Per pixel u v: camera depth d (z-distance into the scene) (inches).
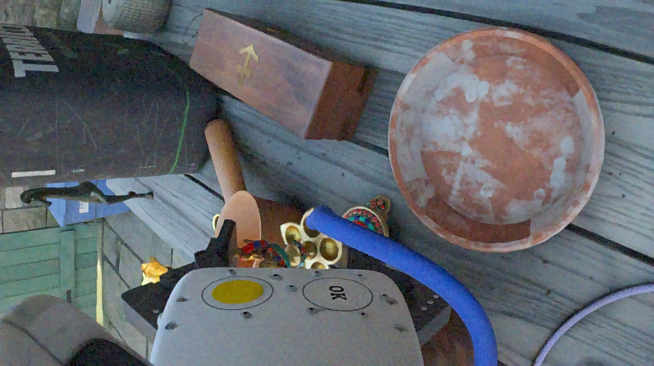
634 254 8.54
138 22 19.00
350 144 13.41
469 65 10.43
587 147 8.36
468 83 10.49
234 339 5.17
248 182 16.72
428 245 11.86
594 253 8.90
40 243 97.08
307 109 11.37
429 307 7.28
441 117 11.07
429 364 7.69
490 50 9.82
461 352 9.57
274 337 5.23
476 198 10.58
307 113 11.38
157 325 6.39
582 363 9.07
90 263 110.83
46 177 13.01
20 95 11.18
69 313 2.16
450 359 8.85
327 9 13.61
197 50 14.56
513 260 10.26
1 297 91.91
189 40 18.86
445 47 9.96
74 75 12.77
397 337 5.49
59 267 103.40
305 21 14.26
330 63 10.80
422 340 6.84
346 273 7.29
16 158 11.81
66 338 2.02
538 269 9.83
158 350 5.03
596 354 8.84
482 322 2.66
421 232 11.99
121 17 18.35
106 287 113.40
